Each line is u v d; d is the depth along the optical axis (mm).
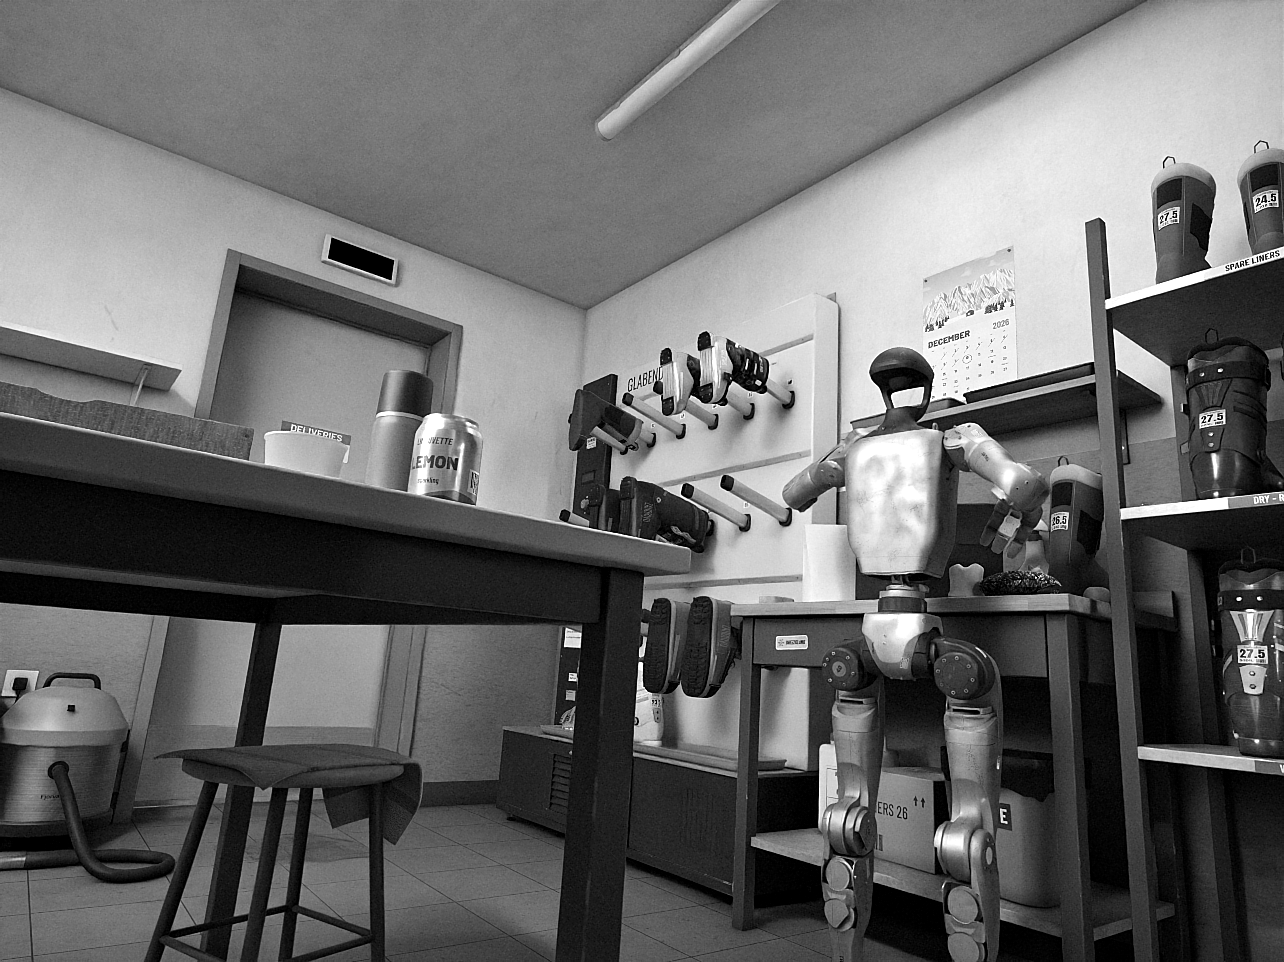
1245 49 1951
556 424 4069
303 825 1381
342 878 2250
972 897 1354
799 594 2548
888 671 1529
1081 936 1416
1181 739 1784
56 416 730
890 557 1552
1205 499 1491
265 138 3012
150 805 2999
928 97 2578
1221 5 2015
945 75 2481
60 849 2355
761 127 2771
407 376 1045
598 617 711
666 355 2673
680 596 3006
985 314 2375
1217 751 1452
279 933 1788
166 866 2166
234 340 3410
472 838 2855
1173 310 1628
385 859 2487
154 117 2933
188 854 1219
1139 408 1987
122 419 756
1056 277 2224
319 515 545
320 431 3576
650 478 3298
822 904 2309
